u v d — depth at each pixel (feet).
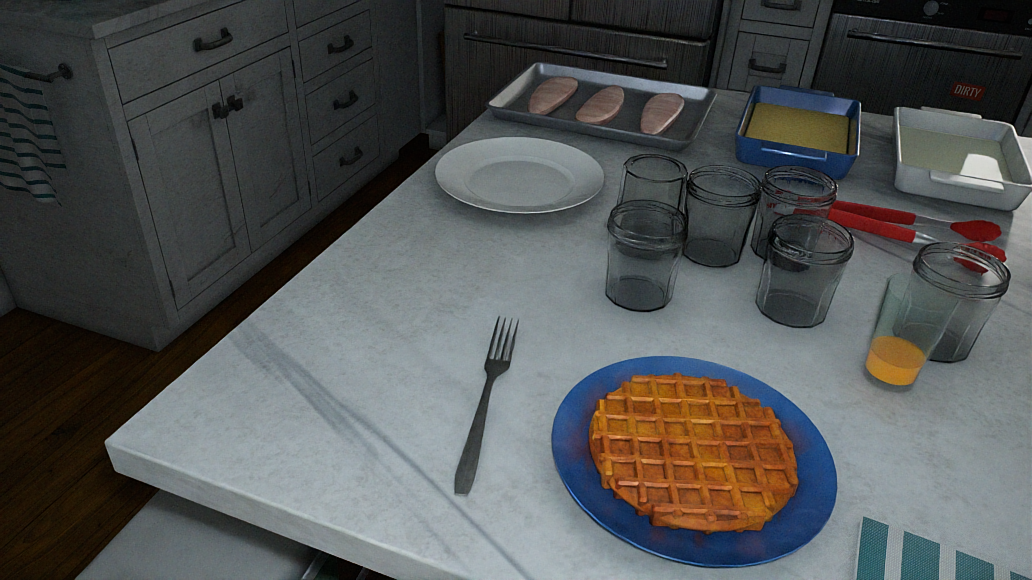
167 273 6.605
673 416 2.113
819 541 1.904
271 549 3.899
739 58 8.489
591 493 1.940
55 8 5.510
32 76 5.450
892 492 2.042
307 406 2.240
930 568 1.819
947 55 7.698
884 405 2.323
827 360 2.492
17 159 5.996
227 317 7.517
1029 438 2.226
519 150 3.657
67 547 5.310
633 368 2.337
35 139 5.748
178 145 6.402
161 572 3.771
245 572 3.786
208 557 3.849
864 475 2.088
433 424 2.196
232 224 7.253
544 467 2.075
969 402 2.346
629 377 2.313
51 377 6.726
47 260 6.935
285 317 2.589
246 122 7.140
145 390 6.628
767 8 8.119
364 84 8.882
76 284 6.964
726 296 2.775
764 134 3.853
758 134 3.850
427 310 2.647
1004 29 7.395
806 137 3.838
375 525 1.902
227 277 7.368
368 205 9.475
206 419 2.183
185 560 3.831
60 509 5.571
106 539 5.373
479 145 3.647
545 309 2.674
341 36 8.217
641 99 4.365
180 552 3.868
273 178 7.725
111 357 6.971
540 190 3.379
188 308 6.951
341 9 8.101
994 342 2.600
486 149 3.637
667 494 1.899
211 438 2.124
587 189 3.325
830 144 3.775
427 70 10.170
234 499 2.001
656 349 2.510
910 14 7.619
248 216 7.451
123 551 3.862
